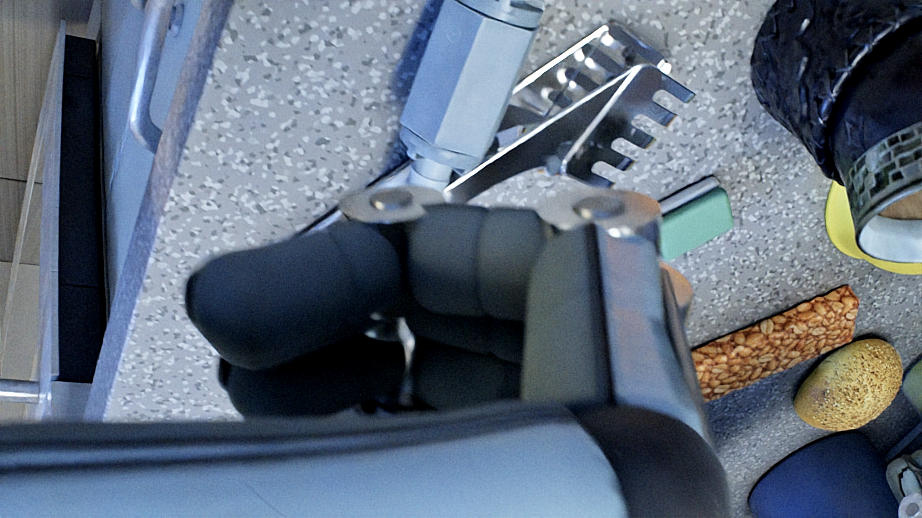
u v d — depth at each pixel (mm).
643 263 99
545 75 335
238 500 54
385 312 117
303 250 107
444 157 300
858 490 619
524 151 325
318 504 55
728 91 373
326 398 135
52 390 575
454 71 286
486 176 329
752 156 406
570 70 337
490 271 109
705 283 465
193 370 392
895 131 300
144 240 353
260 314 102
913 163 291
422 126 297
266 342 103
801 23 333
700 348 502
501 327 128
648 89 320
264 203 339
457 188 329
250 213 340
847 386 545
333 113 320
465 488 58
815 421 570
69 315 642
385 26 302
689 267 451
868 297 530
